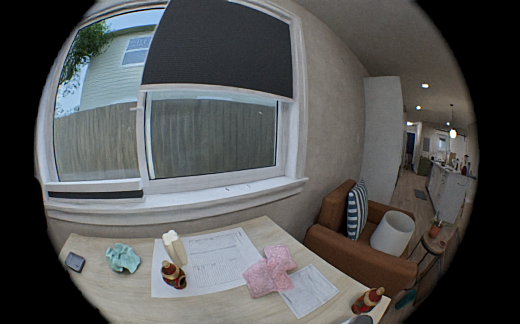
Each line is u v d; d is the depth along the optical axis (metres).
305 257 0.405
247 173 0.803
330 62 0.926
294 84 0.782
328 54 0.902
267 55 0.661
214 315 0.171
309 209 1.062
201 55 0.491
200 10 0.395
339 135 1.118
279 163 0.884
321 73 0.872
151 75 0.403
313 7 0.642
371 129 1.445
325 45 0.870
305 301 0.217
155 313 0.108
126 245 0.291
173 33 0.385
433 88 0.720
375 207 0.899
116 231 0.361
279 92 0.747
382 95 1.195
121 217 0.373
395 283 0.205
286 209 0.901
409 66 0.776
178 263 0.303
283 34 0.676
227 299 0.234
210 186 0.695
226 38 0.519
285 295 0.251
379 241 0.550
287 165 0.915
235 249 0.458
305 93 0.787
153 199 0.498
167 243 0.293
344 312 0.136
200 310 0.177
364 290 0.182
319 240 0.687
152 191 0.537
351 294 0.190
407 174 3.235
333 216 0.764
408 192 1.930
